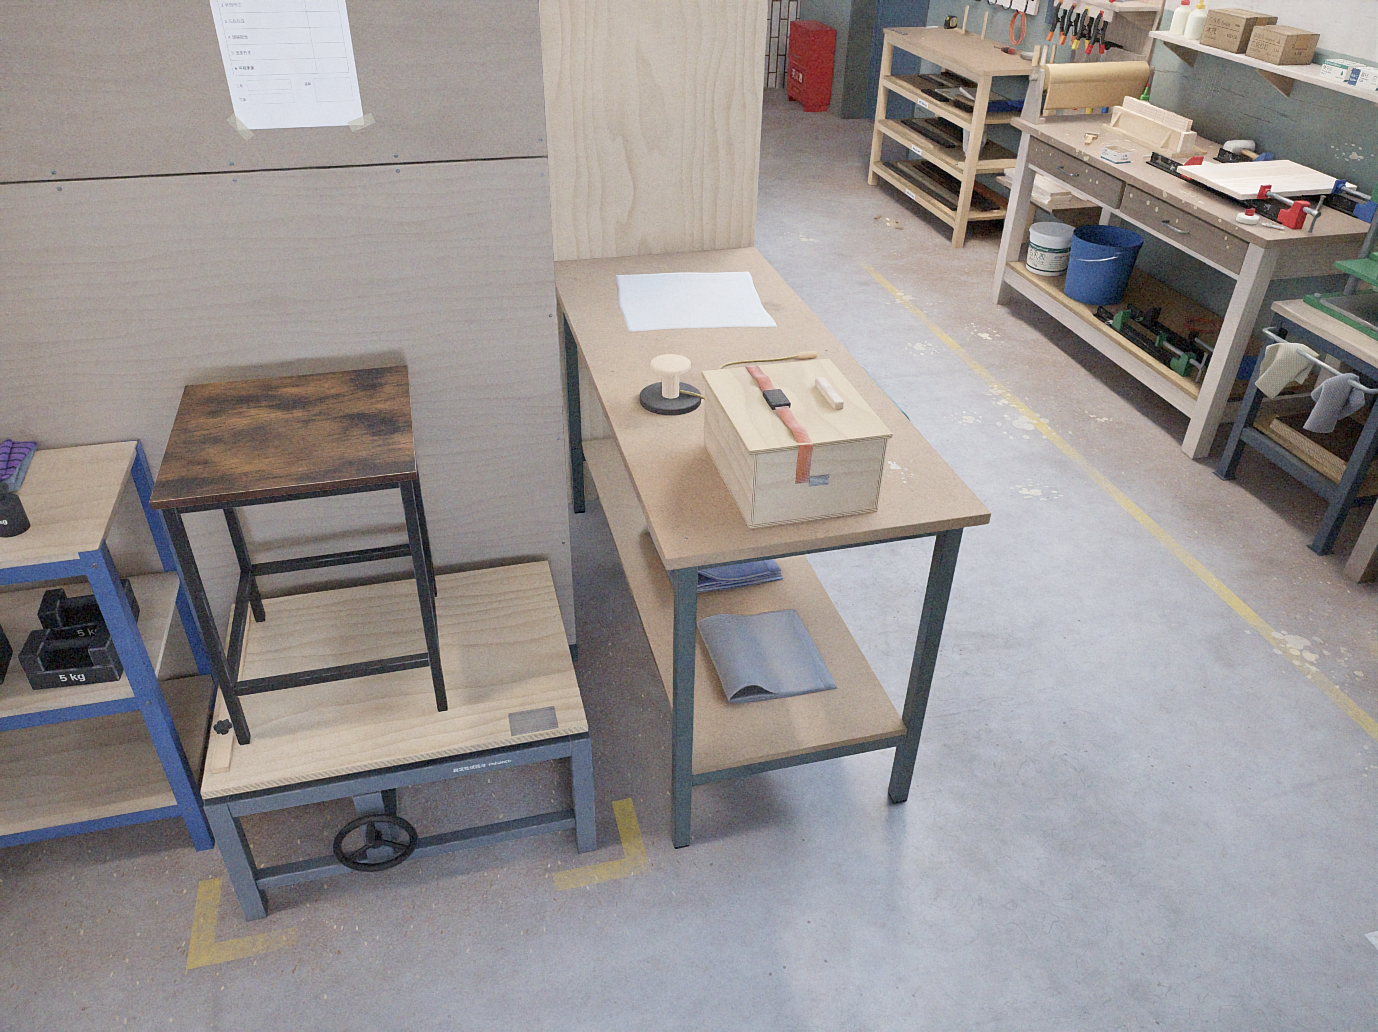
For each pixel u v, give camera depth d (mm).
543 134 1909
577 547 3071
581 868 2137
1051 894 2110
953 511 1833
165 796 2068
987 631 2793
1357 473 2960
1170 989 1943
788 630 2399
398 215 1922
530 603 2256
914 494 1876
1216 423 3514
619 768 2363
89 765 2131
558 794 2297
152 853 2145
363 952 1970
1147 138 3978
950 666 2673
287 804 1873
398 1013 1872
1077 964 1982
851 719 2177
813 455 1720
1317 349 3732
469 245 1987
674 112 2677
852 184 6190
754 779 2345
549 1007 1887
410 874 2116
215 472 1649
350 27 1732
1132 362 3835
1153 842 2224
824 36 7400
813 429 1745
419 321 2045
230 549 2217
